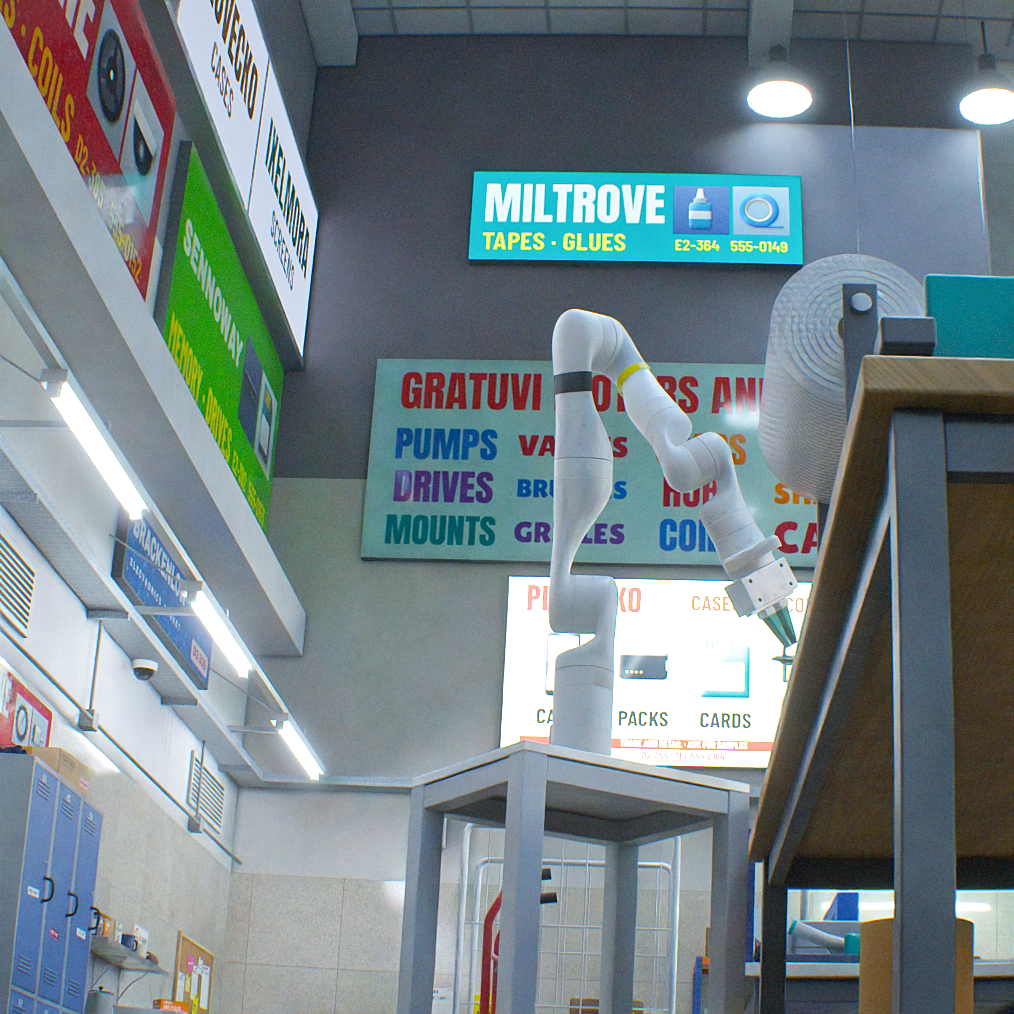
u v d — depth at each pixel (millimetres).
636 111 14102
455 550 12787
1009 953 11498
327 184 14068
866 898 11724
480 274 13663
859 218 13601
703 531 12695
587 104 14160
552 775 2631
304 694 12556
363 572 12855
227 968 11882
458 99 14269
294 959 11874
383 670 12577
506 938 2533
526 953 2519
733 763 12079
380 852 12104
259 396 12472
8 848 6713
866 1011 2132
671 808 2748
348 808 12233
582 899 11881
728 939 2701
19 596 7973
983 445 1407
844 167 13777
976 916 11611
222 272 11334
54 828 7064
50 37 7948
